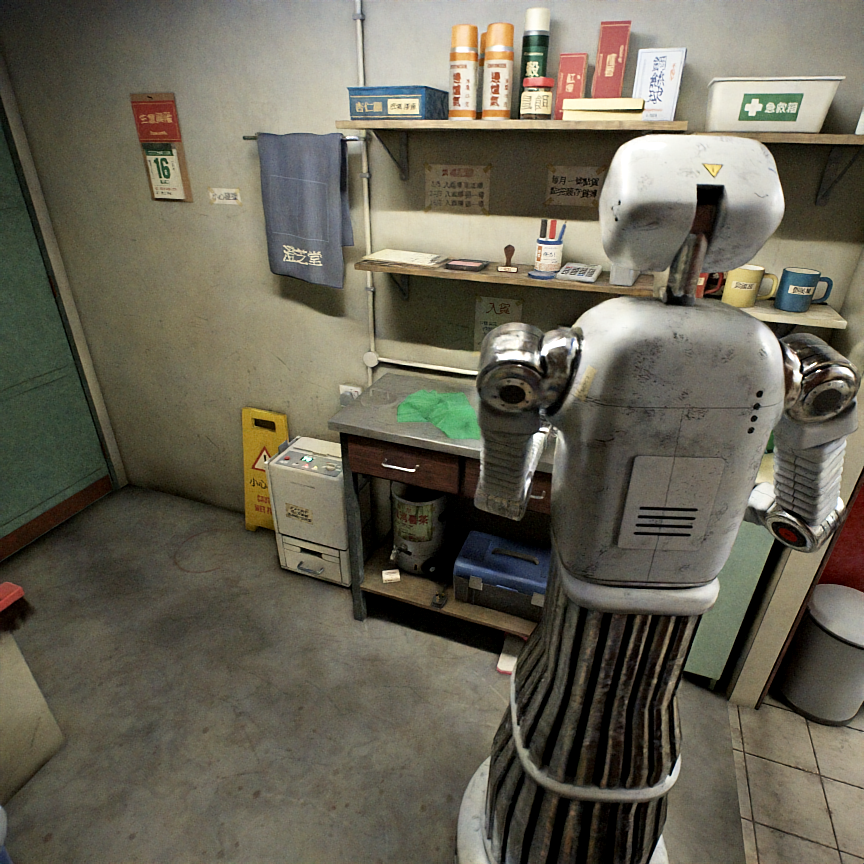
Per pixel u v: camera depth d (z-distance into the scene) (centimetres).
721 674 171.1
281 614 204.2
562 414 68.1
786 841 138.1
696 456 64.2
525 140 147.7
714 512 67.6
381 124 134.0
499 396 70.1
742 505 68.0
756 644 160.5
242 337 212.1
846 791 149.1
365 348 194.7
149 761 154.6
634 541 69.8
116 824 140.0
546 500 147.8
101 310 232.8
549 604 89.2
